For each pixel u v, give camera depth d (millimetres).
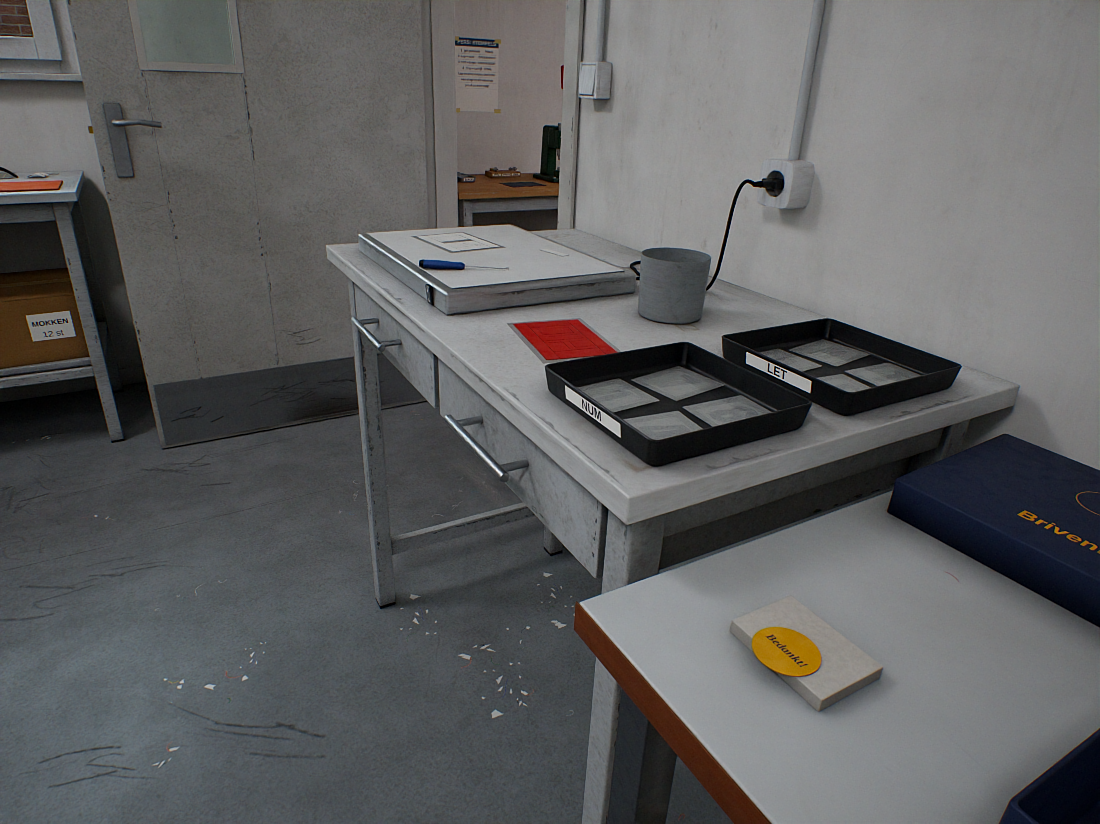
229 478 2247
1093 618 568
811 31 1005
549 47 3235
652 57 1342
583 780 1314
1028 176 809
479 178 3123
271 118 2176
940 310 933
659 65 1329
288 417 2575
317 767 1315
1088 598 569
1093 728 472
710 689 493
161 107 2022
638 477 601
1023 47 788
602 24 1438
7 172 2311
